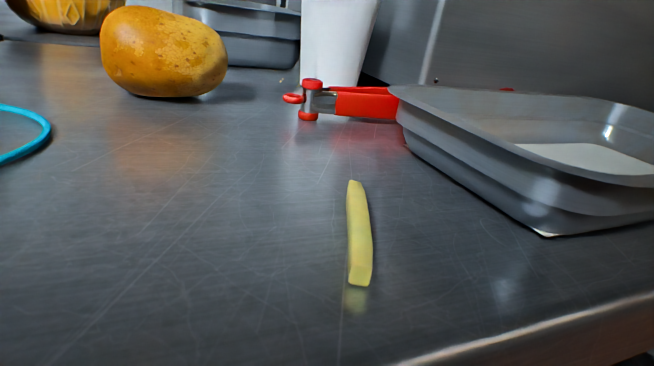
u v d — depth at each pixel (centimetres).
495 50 39.3
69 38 45.2
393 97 30.8
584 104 35.4
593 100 35.5
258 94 34.9
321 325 11.4
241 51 43.2
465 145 19.7
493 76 40.7
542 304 13.8
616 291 15.3
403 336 11.4
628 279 16.2
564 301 14.2
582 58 44.8
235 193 17.7
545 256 16.8
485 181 19.5
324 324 11.4
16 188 15.4
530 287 14.6
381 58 43.8
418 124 22.9
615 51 46.4
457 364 11.6
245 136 24.6
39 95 25.8
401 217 18.1
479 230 18.1
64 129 21.4
